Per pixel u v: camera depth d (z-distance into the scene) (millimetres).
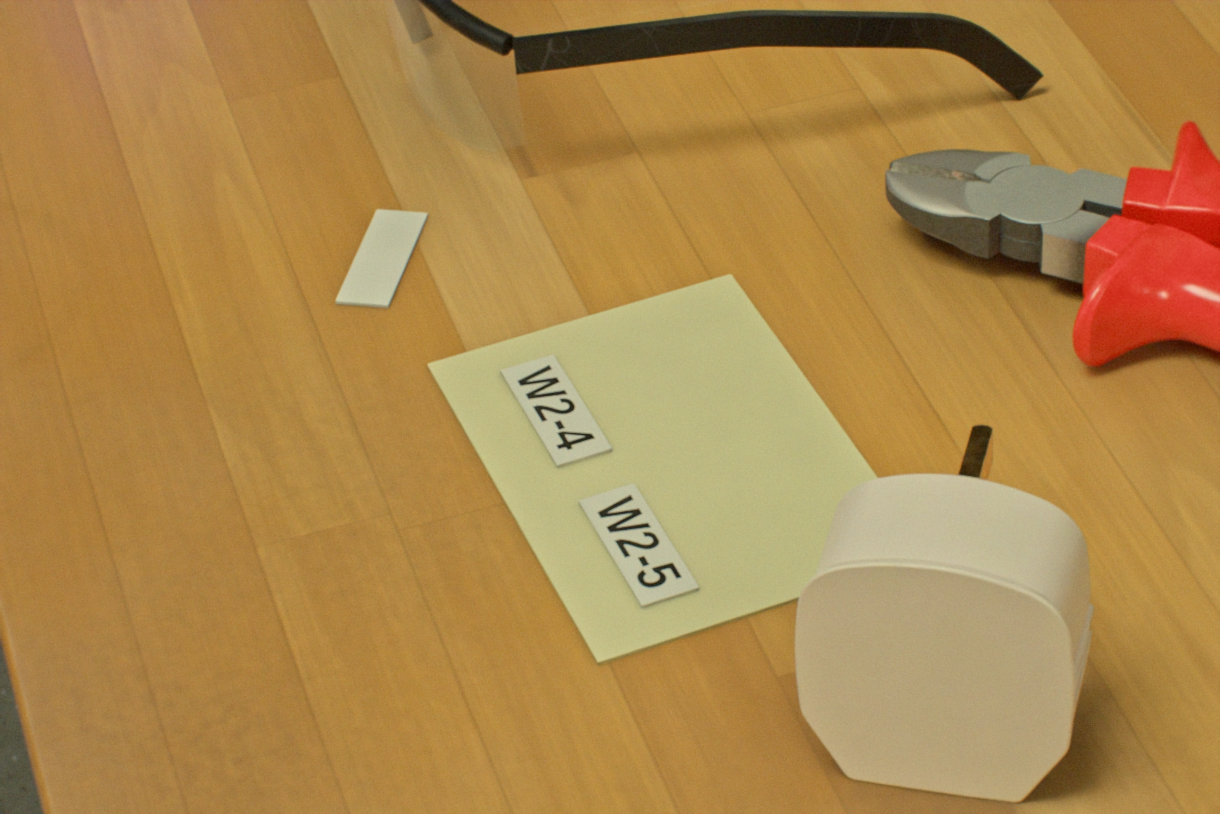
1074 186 686
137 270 713
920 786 575
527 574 628
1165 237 663
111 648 618
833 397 664
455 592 625
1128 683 594
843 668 561
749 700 597
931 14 721
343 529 641
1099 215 678
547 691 602
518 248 711
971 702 558
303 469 656
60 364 689
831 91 751
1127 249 658
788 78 756
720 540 631
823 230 709
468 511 643
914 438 652
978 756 566
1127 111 738
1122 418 653
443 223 720
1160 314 656
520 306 694
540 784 583
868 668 559
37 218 732
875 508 557
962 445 650
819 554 626
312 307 699
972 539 546
